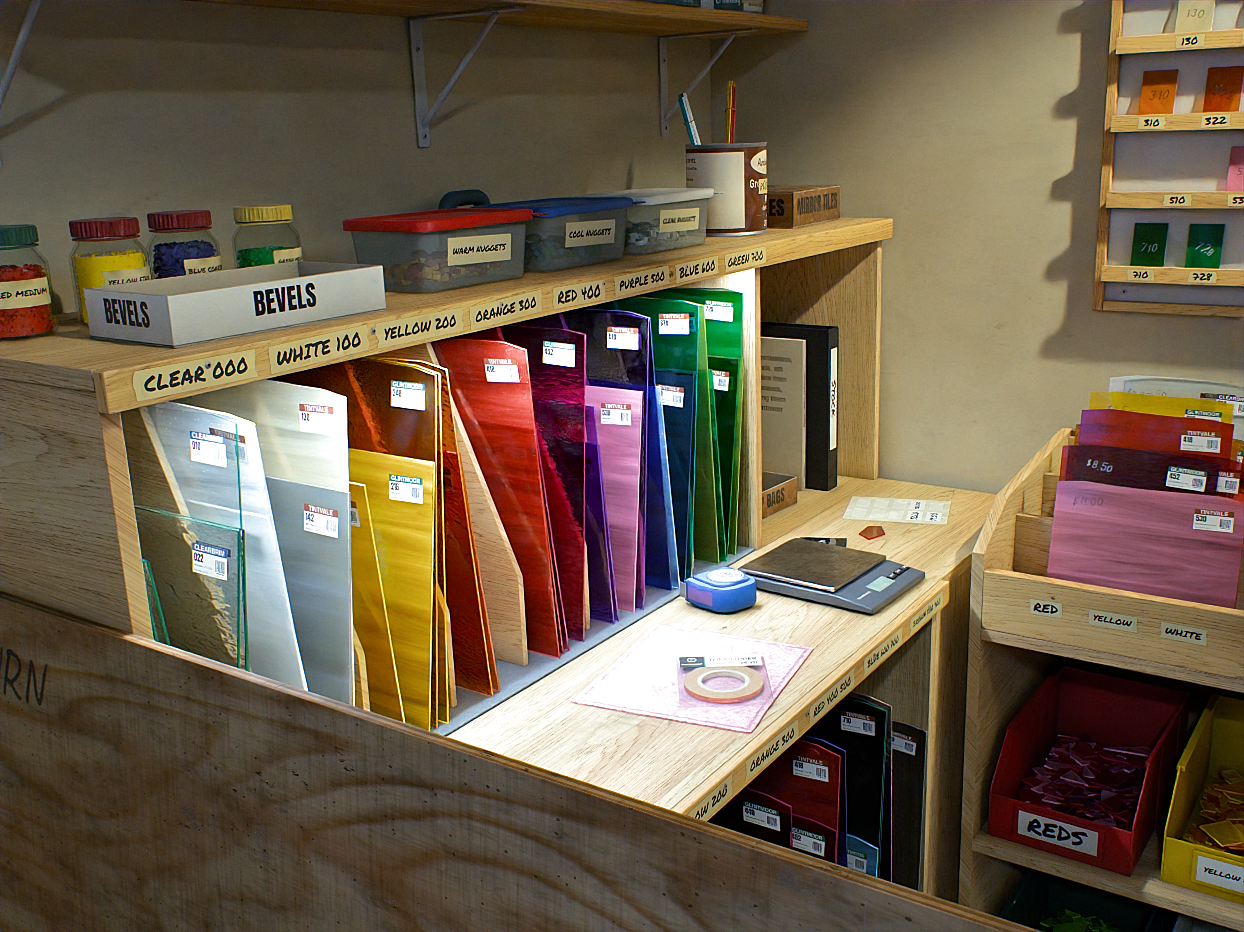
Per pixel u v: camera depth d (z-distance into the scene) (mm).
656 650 1564
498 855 794
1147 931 1944
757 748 1315
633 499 1661
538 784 764
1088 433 1783
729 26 2002
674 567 1760
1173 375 1976
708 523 1847
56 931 1137
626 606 1688
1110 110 1913
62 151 1287
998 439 2165
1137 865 1794
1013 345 2111
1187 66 1848
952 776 1949
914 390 2233
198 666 949
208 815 971
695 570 1836
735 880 690
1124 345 2008
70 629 1046
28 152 1257
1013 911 2053
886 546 1922
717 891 698
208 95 1424
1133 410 1867
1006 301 2100
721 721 1371
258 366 1062
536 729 1372
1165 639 1634
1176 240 1913
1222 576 1681
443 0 1472
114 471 982
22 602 1091
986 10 2006
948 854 1981
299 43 1522
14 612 1094
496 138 1842
